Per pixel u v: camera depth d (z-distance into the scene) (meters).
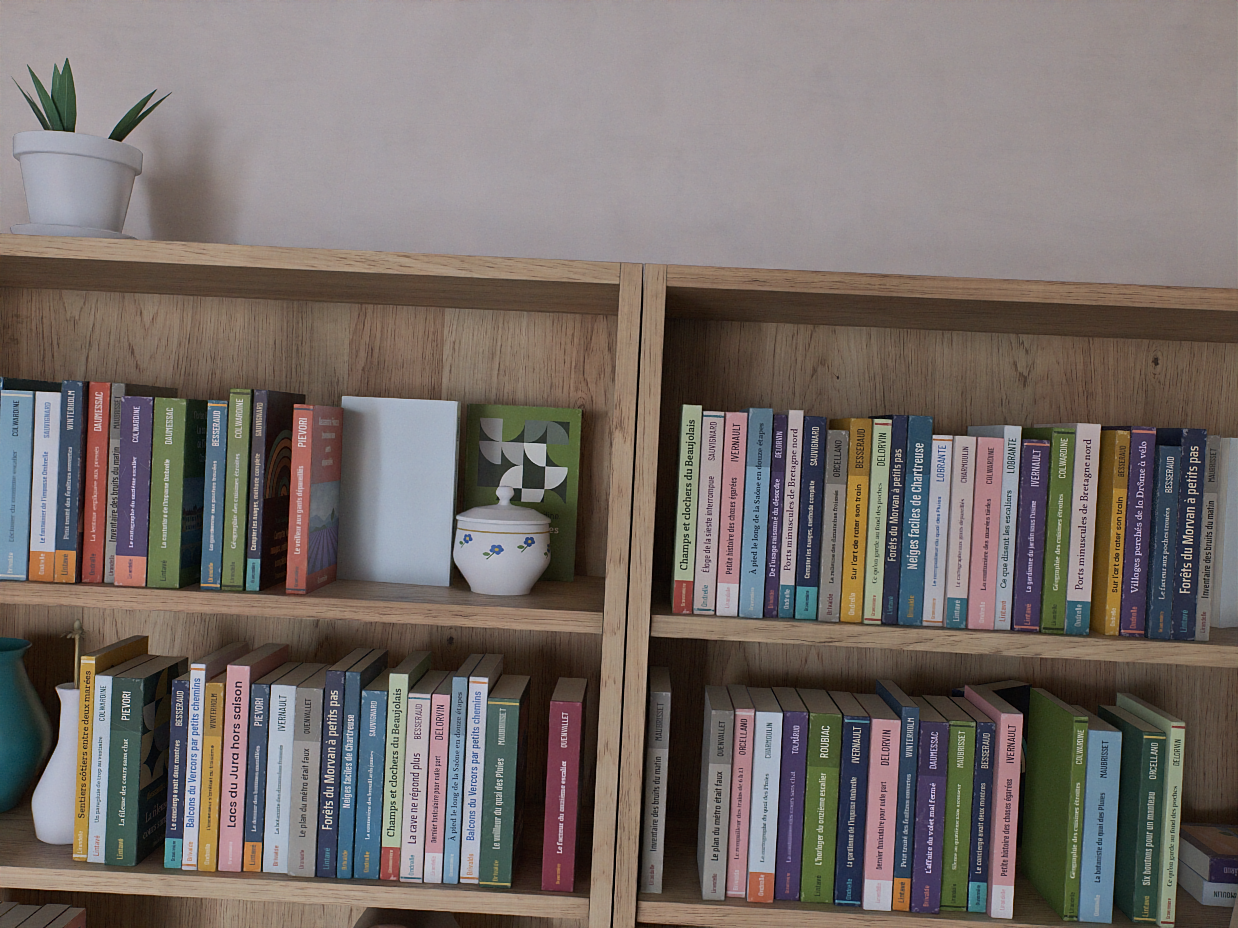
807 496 1.101
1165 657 1.077
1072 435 1.088
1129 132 1.358
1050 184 1.362
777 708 1.120
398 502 1.219
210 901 1.384
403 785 1.114
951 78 1.362
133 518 1.109
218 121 1.385
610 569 1.076
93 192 1.174
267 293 1.300
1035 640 1.080
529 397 1.361
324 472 1.154
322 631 1.373
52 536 1.114
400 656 1.372
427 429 1.213
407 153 1.380
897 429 1.095
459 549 1.170
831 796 1.108
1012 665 1.354
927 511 1.096
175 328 1.369
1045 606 1.092
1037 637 1.080
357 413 1.226
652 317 1.070
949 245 1.366
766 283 1.067
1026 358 1.345
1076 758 1.095
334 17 1.378
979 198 1.364
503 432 1.293
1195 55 1.355
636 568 1.076
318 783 1.112
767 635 1.086
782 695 1.178
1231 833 1.231
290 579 1.110
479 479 1.294
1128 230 1.361
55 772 1.171
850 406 1.352
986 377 1.347
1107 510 1.106
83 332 1.372
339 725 1.112
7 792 1.239
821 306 1.169
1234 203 1.357
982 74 1.361
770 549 1.104
